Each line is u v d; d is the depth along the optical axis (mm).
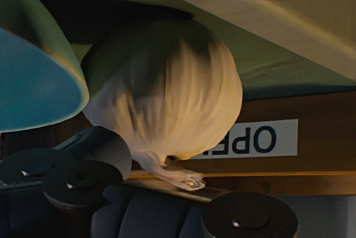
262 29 146
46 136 304
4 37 222
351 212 414
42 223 131
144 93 191
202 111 197
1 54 236
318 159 296
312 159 298
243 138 322
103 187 135
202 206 129
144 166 210
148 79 191
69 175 138
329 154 293
